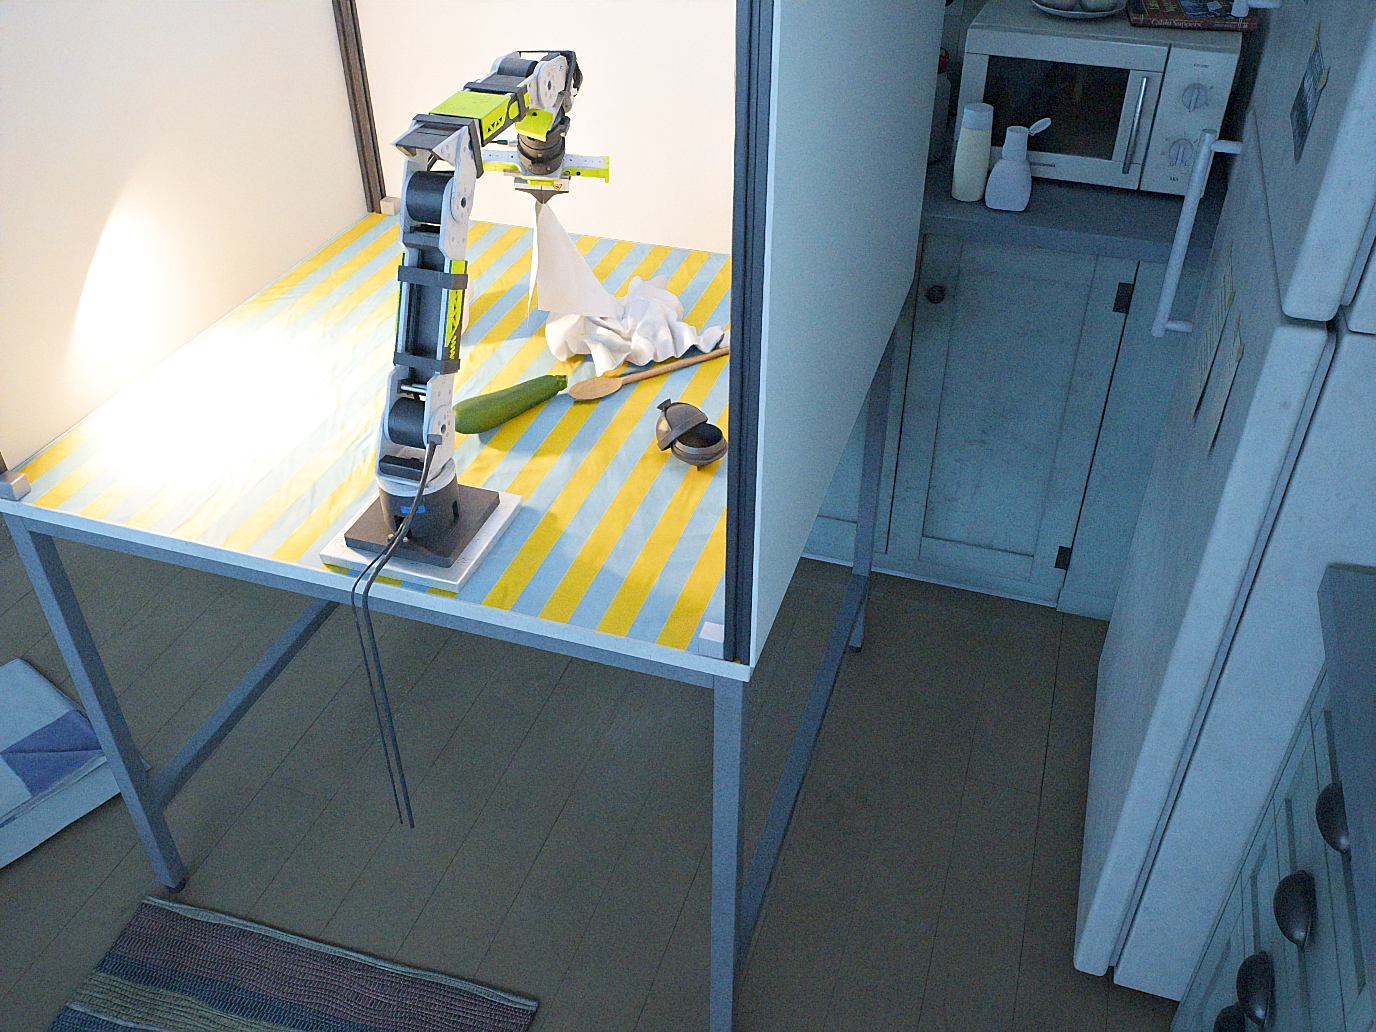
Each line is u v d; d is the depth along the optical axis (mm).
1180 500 1711
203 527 1518
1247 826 1628
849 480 2597
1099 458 2369
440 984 1936
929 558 2637
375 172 2276
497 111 1395
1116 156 2188
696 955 1984
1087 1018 1892
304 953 1983
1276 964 1373
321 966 1963
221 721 2115
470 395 1776
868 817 2212
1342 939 1168
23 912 2054
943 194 2230
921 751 2341
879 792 2259
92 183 1664
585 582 1429
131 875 2114
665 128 2070
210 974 1952
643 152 2109
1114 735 1952
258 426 1709
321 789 2269
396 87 2189
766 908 2056
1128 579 2205
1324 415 1273
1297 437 1308
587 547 1483
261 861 2137
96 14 1617
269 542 1493
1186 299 2137
